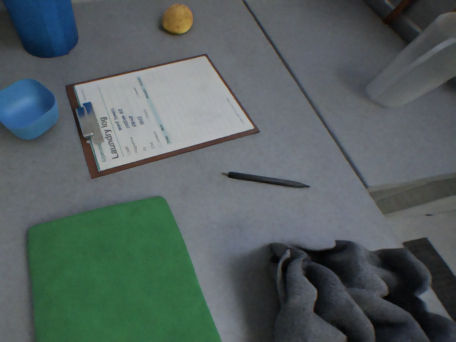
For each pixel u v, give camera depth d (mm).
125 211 291
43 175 338
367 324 208
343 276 242
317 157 347
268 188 326
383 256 265
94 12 505
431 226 1226
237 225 304
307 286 215
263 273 279
